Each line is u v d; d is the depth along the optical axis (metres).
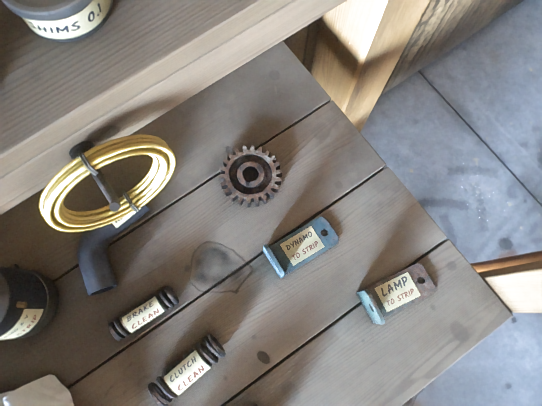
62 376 0.695
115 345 0.707
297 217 0.758
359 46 0.845
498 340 1.516
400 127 1.725
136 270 0.737
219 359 0.700
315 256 0.734
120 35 0.343
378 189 0.770
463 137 1.711
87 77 0.334
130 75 0.334
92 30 0.339
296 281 0.730
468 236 1.610
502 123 1.725
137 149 0.372
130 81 0.336
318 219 0.751
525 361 1.498
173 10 0.349
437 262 0.736
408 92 1.763
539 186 1.657
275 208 0.763
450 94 1.759
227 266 0.738
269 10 0.368
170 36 0.343
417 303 0.719
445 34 1.588
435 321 0.711
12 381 0.694
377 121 1.732
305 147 0.791
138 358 0.701
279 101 0.815
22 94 0.331
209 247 0.746
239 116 0.808
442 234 0.748
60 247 0.749
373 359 0.697
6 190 0.357
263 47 0.413
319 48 0.993
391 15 0.763
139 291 0.728
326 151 0.789
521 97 1.753
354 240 0.747
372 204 0.763
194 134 0.800
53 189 0.349
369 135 1.717
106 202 0.768
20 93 0.331
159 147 0.385
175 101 0.399
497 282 0.700
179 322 0.715
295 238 0.742
